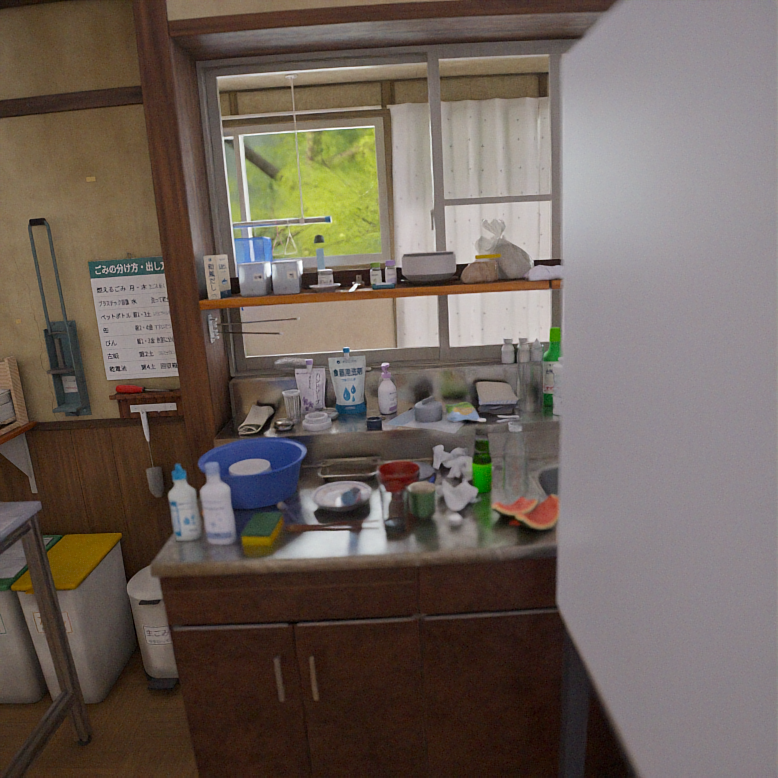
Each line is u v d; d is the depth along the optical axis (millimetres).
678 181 634
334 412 2048
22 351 2151
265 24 1698
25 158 1988
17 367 2141
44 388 2185
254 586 1401
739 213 527
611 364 866
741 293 534
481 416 1983
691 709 663
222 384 2102
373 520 1518
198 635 1434
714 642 610
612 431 877
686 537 665
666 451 705
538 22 1769
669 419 693
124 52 1910
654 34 656
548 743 1520
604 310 880
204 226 1983
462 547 1359
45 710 2004
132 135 1975
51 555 2097
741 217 525
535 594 1410
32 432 2227
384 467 1672
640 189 729
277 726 1501
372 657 1450
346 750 1521
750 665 544
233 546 1426
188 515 1450
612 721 971
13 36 1892
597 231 886
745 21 490
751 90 493
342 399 2086
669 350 683
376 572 1393
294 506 1633
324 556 1355
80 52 1908
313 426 1928
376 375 2148
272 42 1823
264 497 1618
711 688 618
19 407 2140
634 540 815
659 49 648
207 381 1955
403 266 1945
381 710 1490
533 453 1919
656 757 762
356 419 2033
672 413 685
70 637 1956
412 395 2166
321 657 1450
